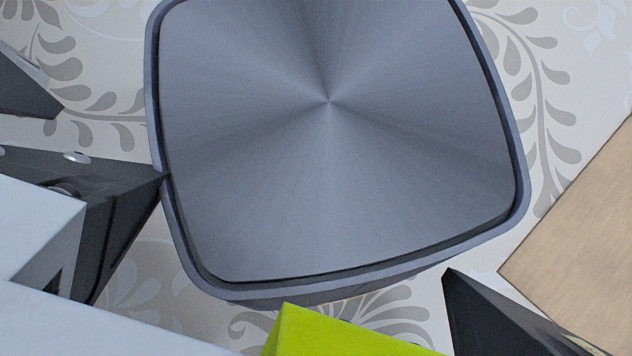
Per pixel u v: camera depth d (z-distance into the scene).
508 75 0.296
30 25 0.310
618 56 0.297
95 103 0.298
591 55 0.297
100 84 0.301
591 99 0.291
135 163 0.127
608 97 0.291
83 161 0.105
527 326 0.108
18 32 0.309
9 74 0.113
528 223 0.277
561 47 0.299
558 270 0.267
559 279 0.266
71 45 0.306
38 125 0.296
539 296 0.265
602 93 0.292
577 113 0.290
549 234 0.271
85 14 0.311
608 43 0.298
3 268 0.057
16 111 0.117
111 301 0.274
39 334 0.051
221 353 0.057
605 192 0.275
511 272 0.268
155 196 0.129
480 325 0.121
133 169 0.119
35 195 0.071
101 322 0.055
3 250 0.060
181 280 0.275
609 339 0.259
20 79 0.115
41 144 0.293
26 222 0.065
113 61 0.304
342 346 0.052
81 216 0.074
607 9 0.303
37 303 0.054
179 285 0.274
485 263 0.273
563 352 0.103
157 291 0.274
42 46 0.307
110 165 0.113
